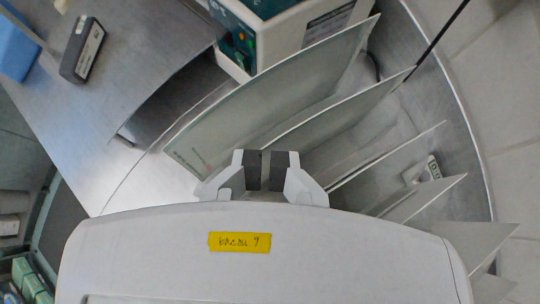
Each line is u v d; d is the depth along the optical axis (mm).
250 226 55
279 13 56
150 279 54
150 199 257
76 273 56
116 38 88
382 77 136
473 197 152
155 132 207
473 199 153
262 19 60
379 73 130
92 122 147
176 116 196
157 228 56
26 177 662
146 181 244
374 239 52
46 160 708
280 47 90
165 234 56
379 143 193
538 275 102
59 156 207
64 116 170
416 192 155
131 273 55
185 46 106
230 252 54
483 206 143
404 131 173
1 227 778
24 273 1022
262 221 55
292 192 78
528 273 117
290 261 52
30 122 160
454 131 115
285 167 69
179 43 103
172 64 119
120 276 55
